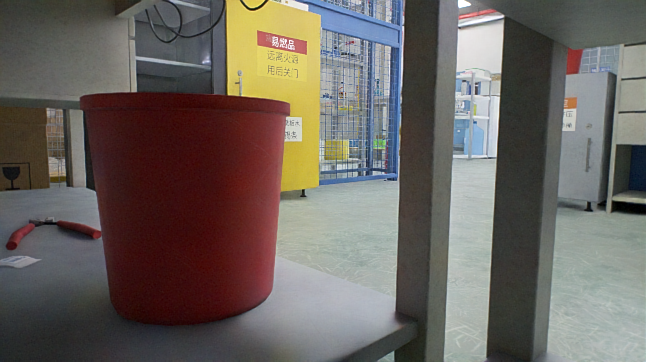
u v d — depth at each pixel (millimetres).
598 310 808
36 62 919
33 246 670
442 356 443
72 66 968
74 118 1363
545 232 340
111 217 398
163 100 358
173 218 381
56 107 1254
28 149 1386
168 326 399
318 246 1246
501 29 9005
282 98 1992
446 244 429
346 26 2549
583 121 1832
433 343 427
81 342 367
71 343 365
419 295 418
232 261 410
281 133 452
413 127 411
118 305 418
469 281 961
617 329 729
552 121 330
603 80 1770
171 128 367
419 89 404
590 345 672
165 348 358
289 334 386
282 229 1462
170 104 359
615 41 310
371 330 396
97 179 407
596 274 1021
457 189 2612
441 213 417
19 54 897
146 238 385
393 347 394
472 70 5873
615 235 1431
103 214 408
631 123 1751
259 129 409
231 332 388
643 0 217
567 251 1223
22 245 675
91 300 458
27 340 369
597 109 1792
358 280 959
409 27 407
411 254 422
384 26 2803
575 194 1873
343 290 496
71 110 1355
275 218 464
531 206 336
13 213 935
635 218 1738
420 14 398
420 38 399
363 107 3257
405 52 413
